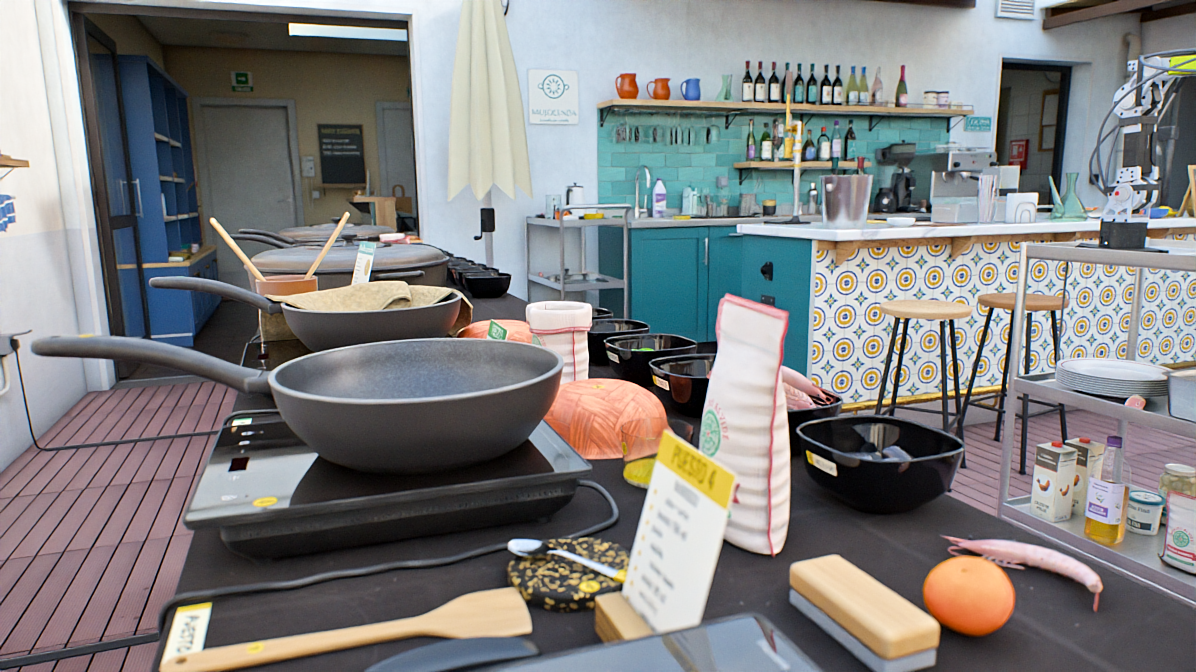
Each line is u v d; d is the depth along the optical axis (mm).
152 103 6040
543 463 782
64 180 4263
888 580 665
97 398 4313
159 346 778
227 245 8718
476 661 548
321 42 8144
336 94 8792
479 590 658
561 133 5161
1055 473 2135
